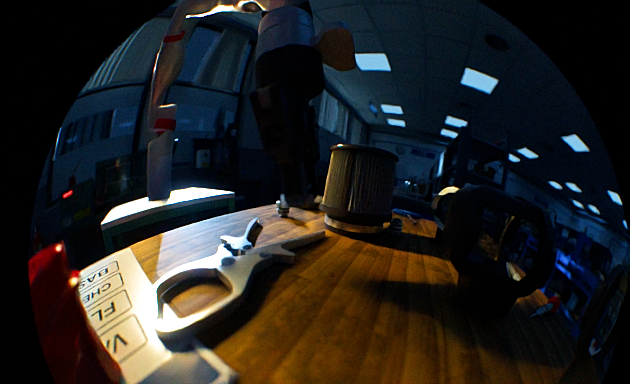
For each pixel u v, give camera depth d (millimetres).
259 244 257
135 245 202
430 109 3122
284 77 109
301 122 136
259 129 117
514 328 131
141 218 288
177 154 1341
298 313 143
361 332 132
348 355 112
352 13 701
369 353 114
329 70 2321
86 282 88
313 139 175
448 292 194
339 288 182
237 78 1391
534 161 2534
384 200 305
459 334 131
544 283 86
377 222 307
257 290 162
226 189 1464
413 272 232
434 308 165
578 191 1463
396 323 143
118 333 71
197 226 305
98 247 728
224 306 119
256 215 405
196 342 96
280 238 286
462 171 1166
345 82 2780
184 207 388
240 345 106
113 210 306
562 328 109
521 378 74
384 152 260
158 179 384
